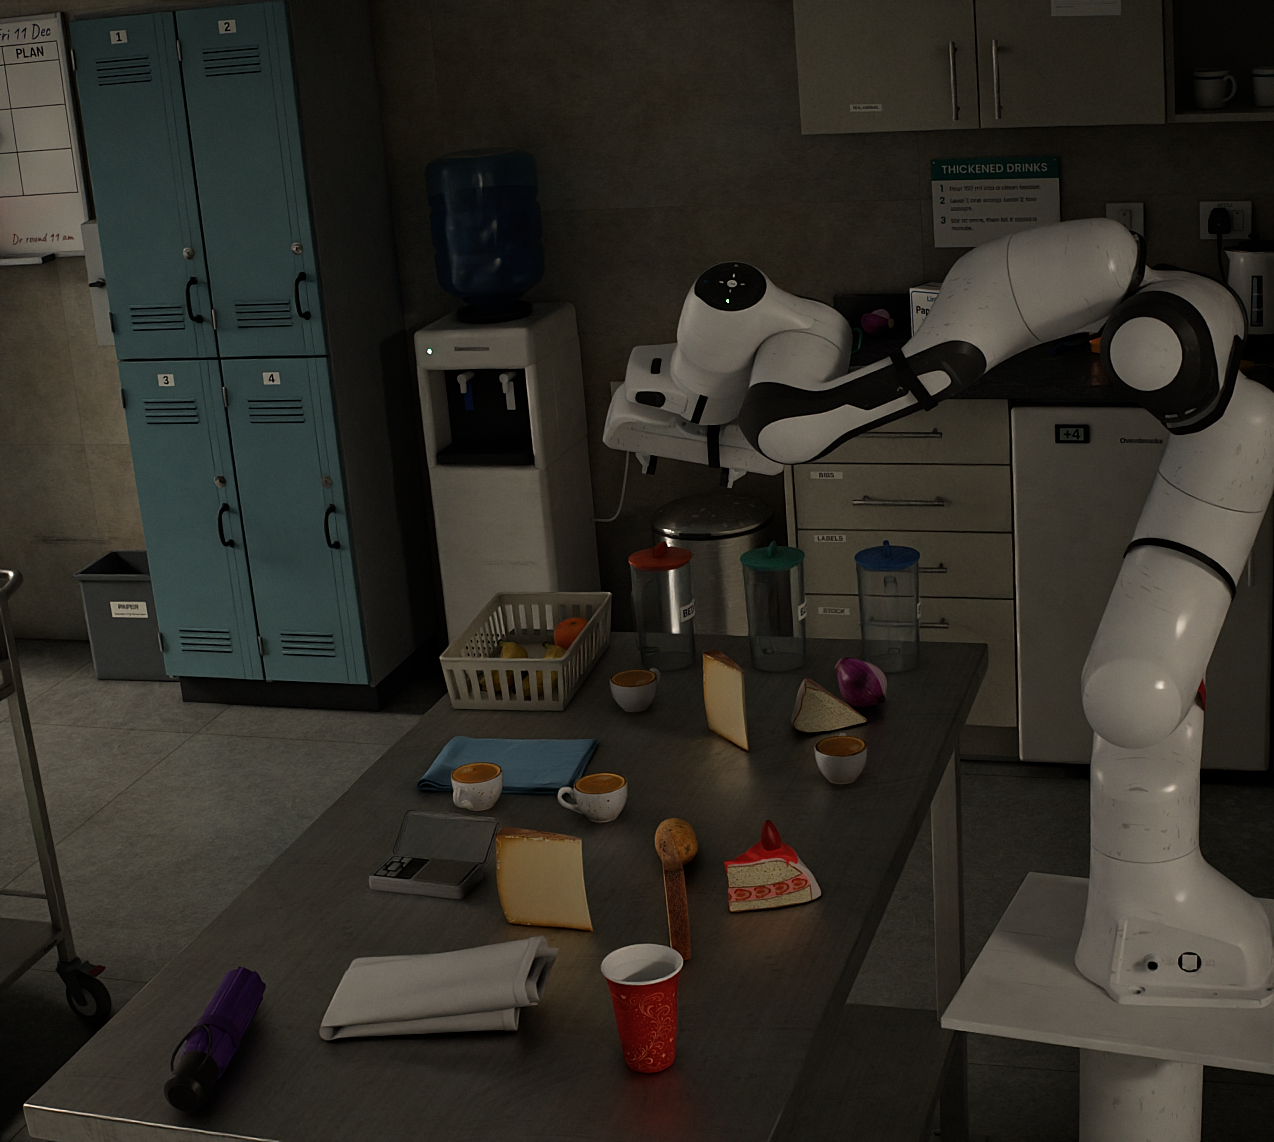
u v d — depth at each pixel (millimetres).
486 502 5073
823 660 3045
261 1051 2112
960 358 1977
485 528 5098
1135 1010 2050
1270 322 4449
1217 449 1896
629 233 5129
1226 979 2053
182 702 5509
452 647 2995
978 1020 2062
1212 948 2046
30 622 6090
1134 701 1921
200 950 2335
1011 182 4793
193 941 2357
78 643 6041
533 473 5009
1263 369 4296
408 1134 1947
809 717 2774
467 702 2970
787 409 2043
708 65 4929
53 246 5629
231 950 2330
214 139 4890
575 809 2588
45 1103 2041
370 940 2329
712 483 5279
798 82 4554
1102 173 4727
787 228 5002
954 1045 3161
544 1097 1991
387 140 5244
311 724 5285
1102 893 2090
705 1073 2009
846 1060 3115
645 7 4928
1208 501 1910
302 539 5175
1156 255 4750
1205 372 1853
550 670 2916
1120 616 1964
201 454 5185
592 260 5182
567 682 2947
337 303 5023
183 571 5317
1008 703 4601
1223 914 2052
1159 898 2055
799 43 4524
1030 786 4576
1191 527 1924
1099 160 4719
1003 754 4715
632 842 2517
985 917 4023
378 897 2430
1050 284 1935
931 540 4533
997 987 2120
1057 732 4553
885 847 2446
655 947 2040
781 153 4945
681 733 2828
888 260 4951
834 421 2044
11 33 5455
